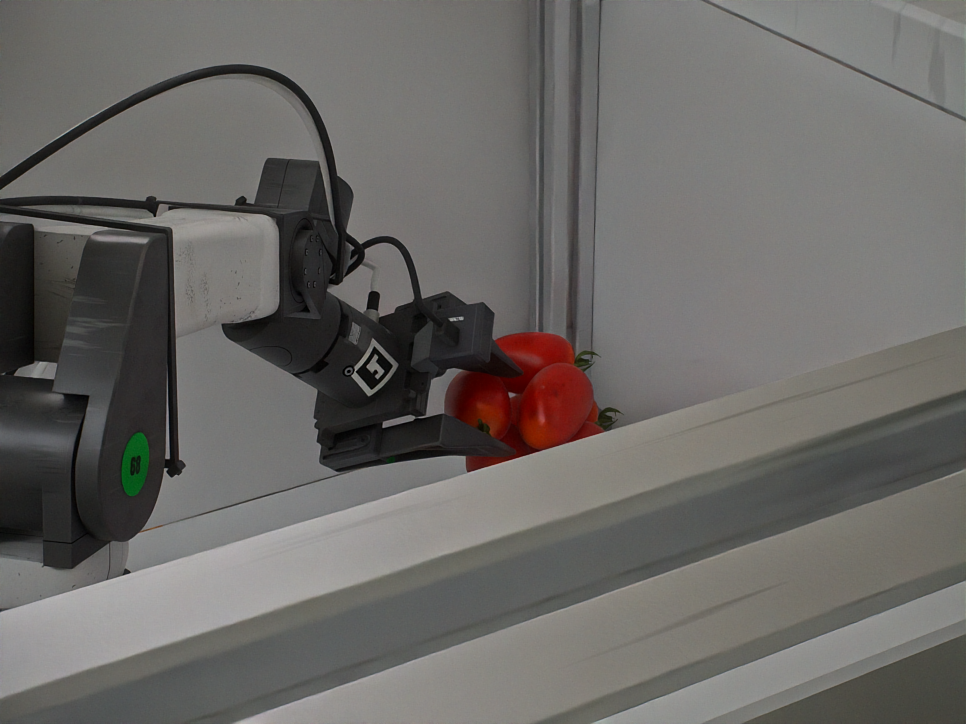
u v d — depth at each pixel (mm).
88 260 563
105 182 976
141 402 570
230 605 138
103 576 579
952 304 774
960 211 751
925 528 147
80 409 549
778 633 134
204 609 138
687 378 1058
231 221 723
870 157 806
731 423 164
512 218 1142
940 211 765
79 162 962
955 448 172
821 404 168
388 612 142
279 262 759
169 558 1093
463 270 1145
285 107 1010
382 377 898
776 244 911
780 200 895
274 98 1003
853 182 825
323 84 1014
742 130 915
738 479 157
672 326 1059
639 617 136
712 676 130
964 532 146
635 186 1059
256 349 852
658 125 1008
